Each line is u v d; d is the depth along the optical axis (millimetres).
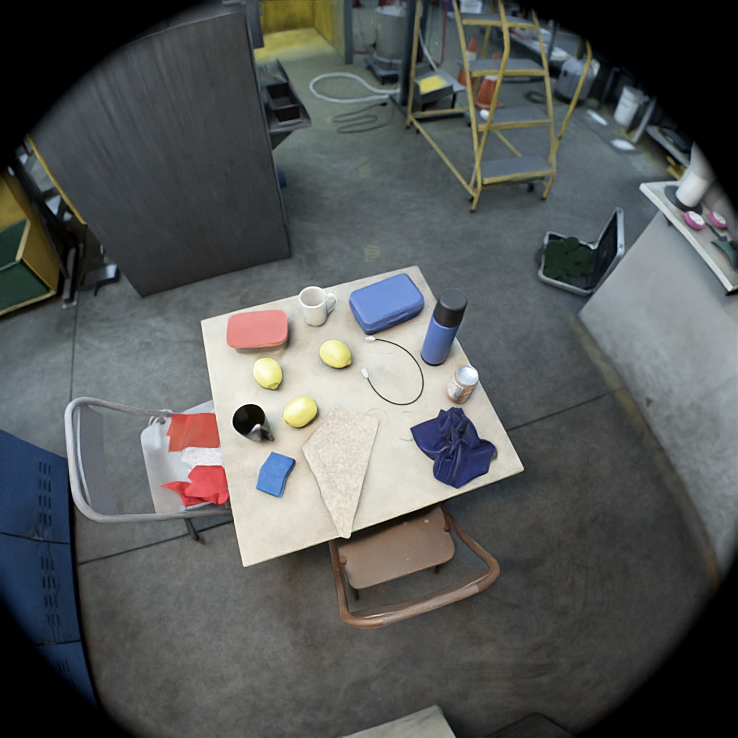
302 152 2770
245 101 1400
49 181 2766
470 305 2083
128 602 1413
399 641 1365
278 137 1709
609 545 1505
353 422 984
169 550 1513
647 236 1465
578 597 1416
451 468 913
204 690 1275
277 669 1319
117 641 1341
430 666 1322
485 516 1576
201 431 1244
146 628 1371
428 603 755
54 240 2119
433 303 1166
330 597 1439
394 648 1354
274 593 1445
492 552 1509
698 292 1308
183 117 1370
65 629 1205
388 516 881
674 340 1487
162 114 1328
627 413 1782
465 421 946
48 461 1463
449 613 1408
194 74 1240
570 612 1392
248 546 851
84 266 2264
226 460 944
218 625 1387
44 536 1296
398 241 2312
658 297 1508
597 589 1426
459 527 1074
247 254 2125
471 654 1337
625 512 1565
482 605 1418
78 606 1393
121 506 1593
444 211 2442
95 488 946
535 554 1501
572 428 1751
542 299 2105
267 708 1254
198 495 1142
